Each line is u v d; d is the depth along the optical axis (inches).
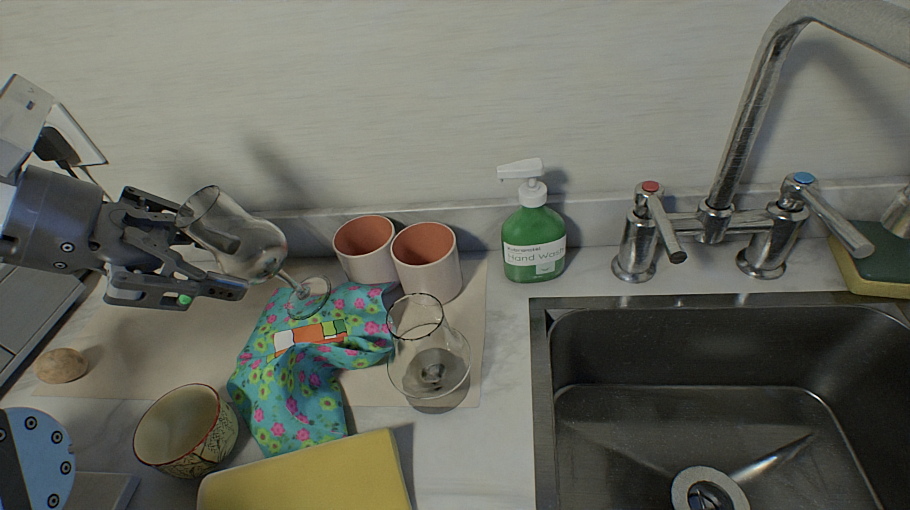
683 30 16.09
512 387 18.28
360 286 20.92
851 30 10.10
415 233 21.99
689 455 21.79
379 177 22.26
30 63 19.44
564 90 18.16
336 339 19.27
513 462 16.16
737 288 20.07
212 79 19.24
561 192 21.88
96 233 13.10
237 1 16.82
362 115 19.85
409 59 17.84
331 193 23.31
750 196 20.04
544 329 20.00
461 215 22.50
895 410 18.26
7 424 11.23
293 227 24.25
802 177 17.20
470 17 16.48
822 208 15.98
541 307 20.89
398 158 21.33
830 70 16.55
